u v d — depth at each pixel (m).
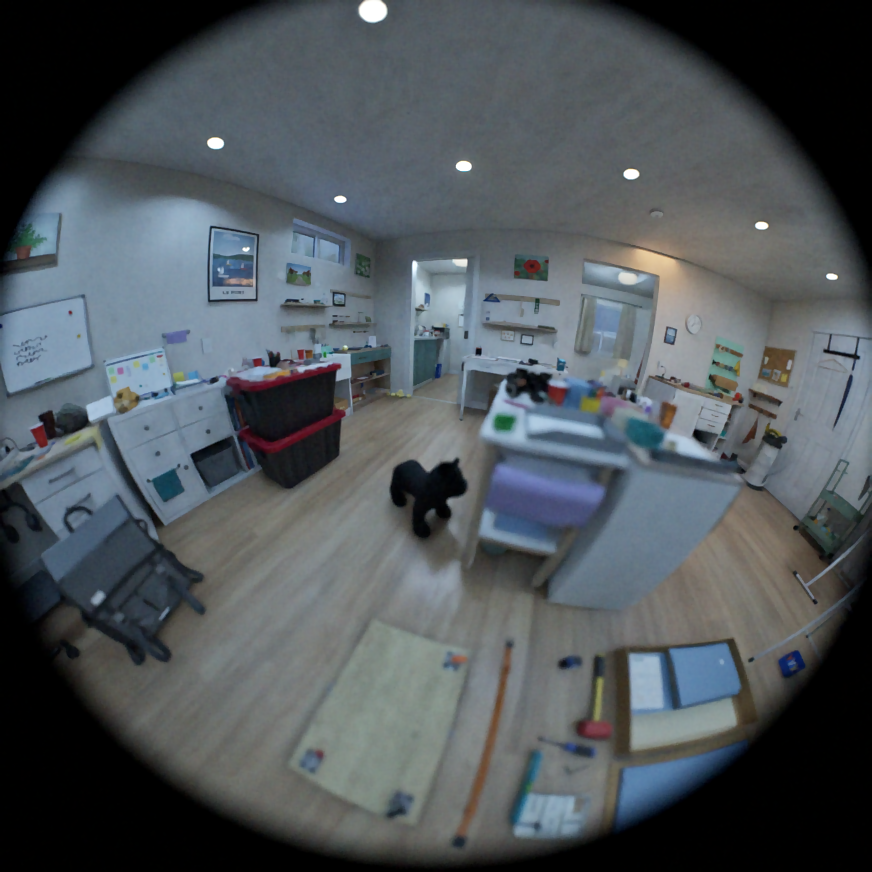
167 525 0.712
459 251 2.287
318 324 2.161
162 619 0.290
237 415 1.200
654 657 0.320
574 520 0.491
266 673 0.334
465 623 0.637
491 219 1.830
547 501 0.496
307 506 1.159
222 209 0.817
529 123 0.534
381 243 2.575
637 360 3.519
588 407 0.661
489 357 2.414
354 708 0.299
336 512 1.152
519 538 0.731
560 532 0.741
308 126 0.515
